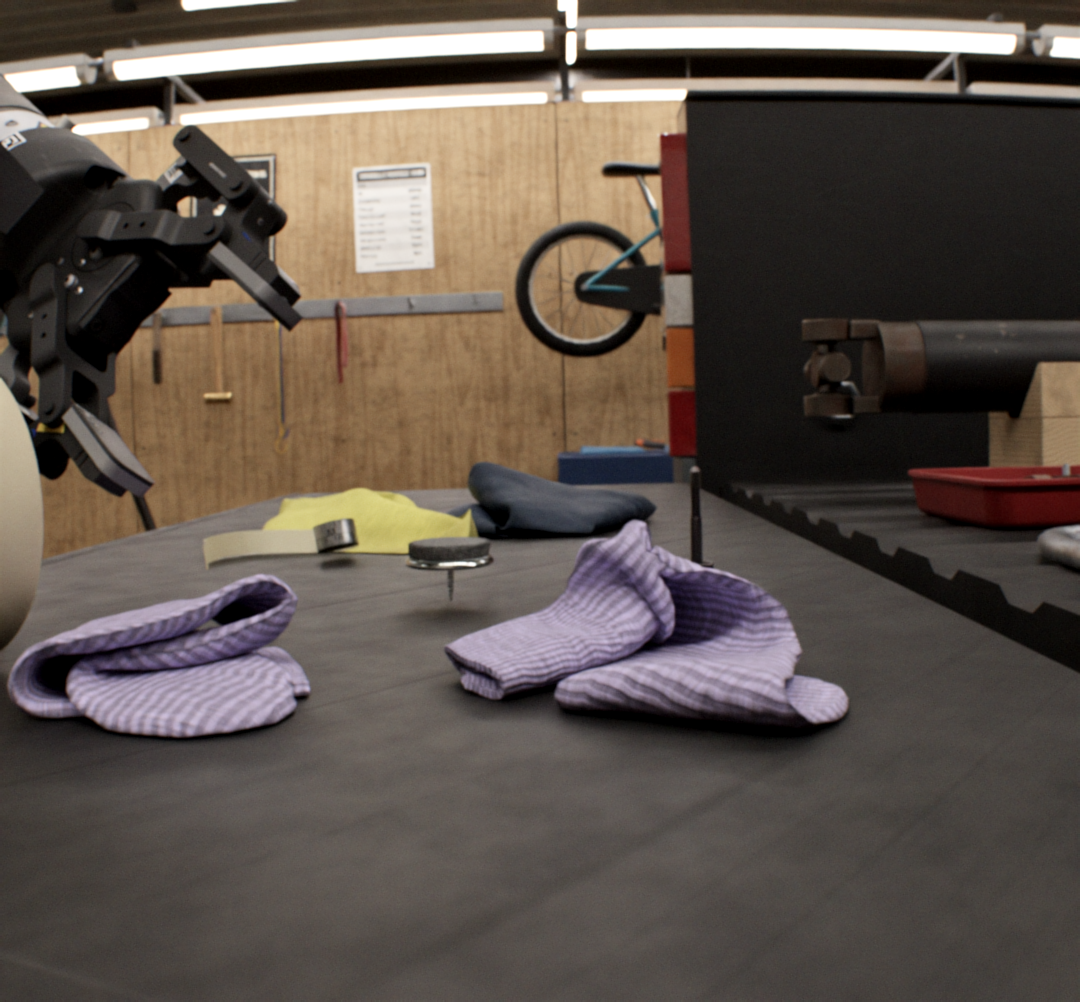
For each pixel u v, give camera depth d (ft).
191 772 0.860
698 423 4.889
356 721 1.015
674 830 0.716
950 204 4.803
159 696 1.002
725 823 0.724
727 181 4.817
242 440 10.744
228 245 1.278
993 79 21.979
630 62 22.118
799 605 1.575
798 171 4.808
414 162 10.540
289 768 0.871
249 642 1.144
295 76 22.257
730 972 0.517
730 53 21.912
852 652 1.244
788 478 4.897
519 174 10.530
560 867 0.660
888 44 9.500
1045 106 4.763
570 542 2.524
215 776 0.850
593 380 10.645
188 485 10.783
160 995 0.499
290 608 1.164
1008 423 3.575
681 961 0.532
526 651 1.111
